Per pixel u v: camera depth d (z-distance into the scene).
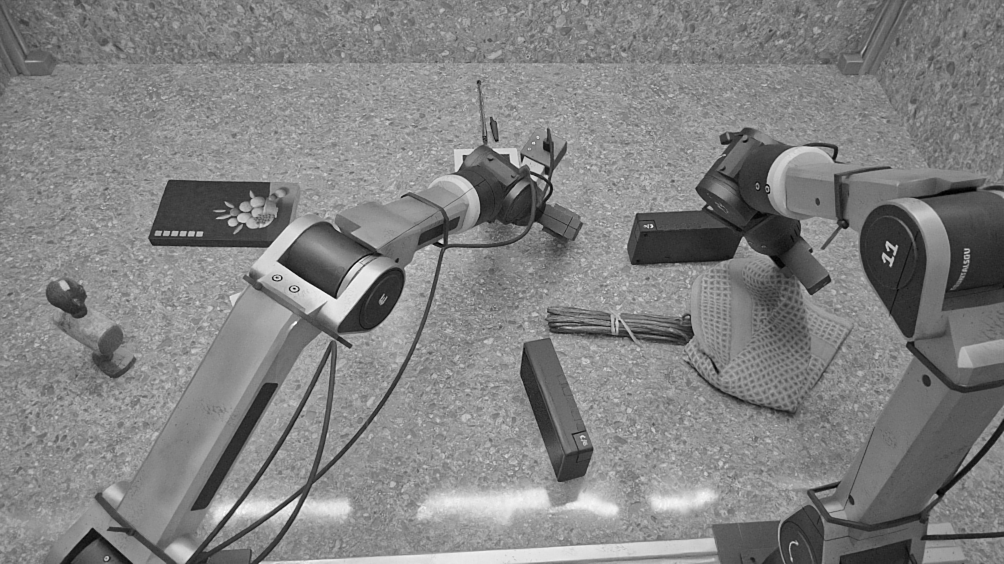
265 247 0.981
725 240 0.977
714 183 0.671
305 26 1.170
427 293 0.951
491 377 0.882
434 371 0.882
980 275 0.433
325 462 0.806
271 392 0.564
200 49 1.188
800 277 0.760
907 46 1.195
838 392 0.894
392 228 0.625
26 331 0.885
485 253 0.997
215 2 1.126
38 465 0.785
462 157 1.106
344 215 0.620
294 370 0.873
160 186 1.039
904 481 0.505
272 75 1.200
